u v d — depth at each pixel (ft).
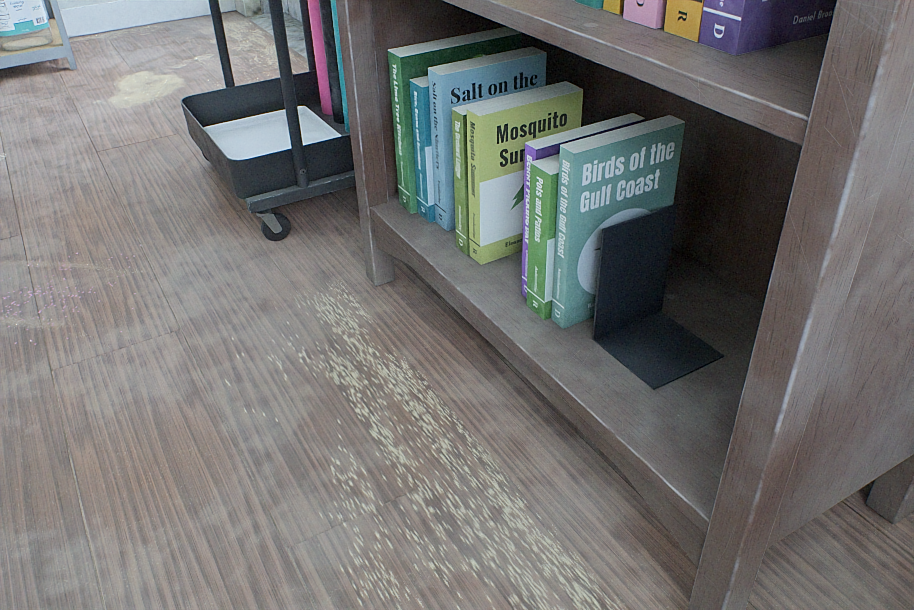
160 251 4.272
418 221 3.527
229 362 3.441
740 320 2.838
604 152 2.488
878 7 1.227
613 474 2.838
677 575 2.474
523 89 3.274
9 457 2.982
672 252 3.247
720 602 2.130
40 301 3.888
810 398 1.735
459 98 3.133
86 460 2.961
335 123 5.094
